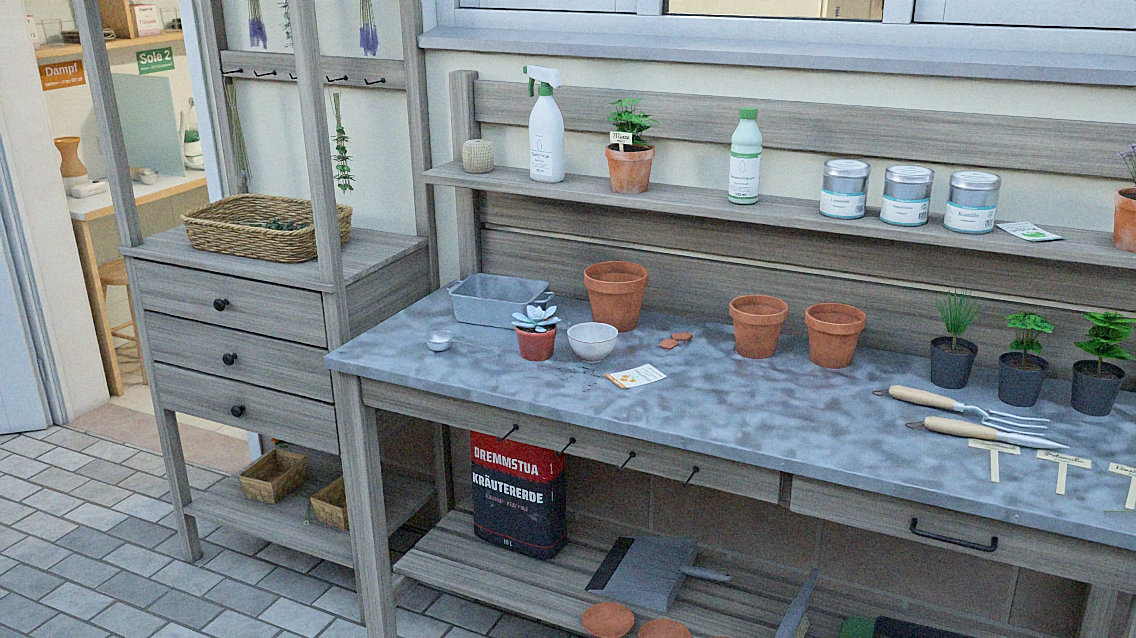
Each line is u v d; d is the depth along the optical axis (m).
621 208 2.291
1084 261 1.724
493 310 2.220
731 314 2.060
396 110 2.517
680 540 2.493
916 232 1.836
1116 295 1.885
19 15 3.279
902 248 2.034
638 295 2.182
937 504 1.594
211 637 2.589
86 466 3.411
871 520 1.681
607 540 2.557
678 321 2.269
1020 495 1.573
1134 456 1.683
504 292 2.356
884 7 1.969
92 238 4.159
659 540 2.520
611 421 1.825
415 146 2.477
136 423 3.701
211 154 2.843
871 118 1.969
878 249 2.057
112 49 4.077
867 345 2.143
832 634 2.213
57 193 3.515
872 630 2.184
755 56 2.028
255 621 2.644
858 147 2.000
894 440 1.742
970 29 1.914
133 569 2.863
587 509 2.712
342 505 2.805
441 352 2.115
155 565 2.879
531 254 2.448
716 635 2.213
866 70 1.941
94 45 2.308
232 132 2.750
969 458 1.682
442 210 2.566
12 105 3.308
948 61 1.872
